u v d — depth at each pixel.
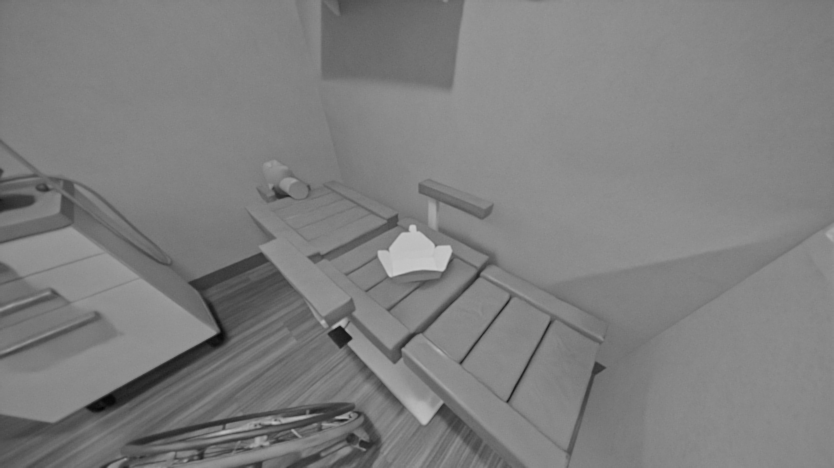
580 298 0.941
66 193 0.681
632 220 0.685
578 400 0.521
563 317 0.676
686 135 0.530
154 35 0.880
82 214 0.722
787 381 0.377
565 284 0.953
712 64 0.460
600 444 0.745
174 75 0.959
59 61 0.771
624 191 0.661
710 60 0.459
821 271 0.428
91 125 0.871
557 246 0.887
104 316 0.754
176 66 0.952
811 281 0.435
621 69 0.543
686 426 0.498
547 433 0.471
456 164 0.997
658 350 0.754
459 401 0.496
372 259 0.872
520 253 1.022
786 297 0.461
